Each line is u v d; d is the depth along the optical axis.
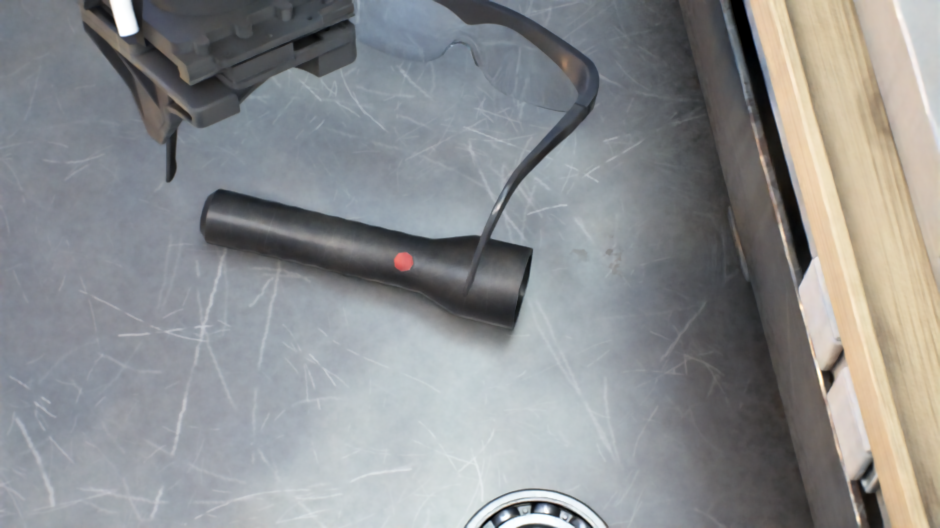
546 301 1.282
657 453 1.254
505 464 1.249
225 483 1.240
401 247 1.255
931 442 0.876
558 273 1.288
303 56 1.018
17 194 1.292
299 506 1.237
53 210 1.290
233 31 1.009
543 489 1.226
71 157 1.301
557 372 1.268
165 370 1.260
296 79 1.322
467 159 1.309
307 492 1.240
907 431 0.877
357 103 1.319
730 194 1.300
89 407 1.252
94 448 1.244
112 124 1.309
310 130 1.312
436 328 1.274
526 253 1.250
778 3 0.923
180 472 1.241
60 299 1.272
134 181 1.297
